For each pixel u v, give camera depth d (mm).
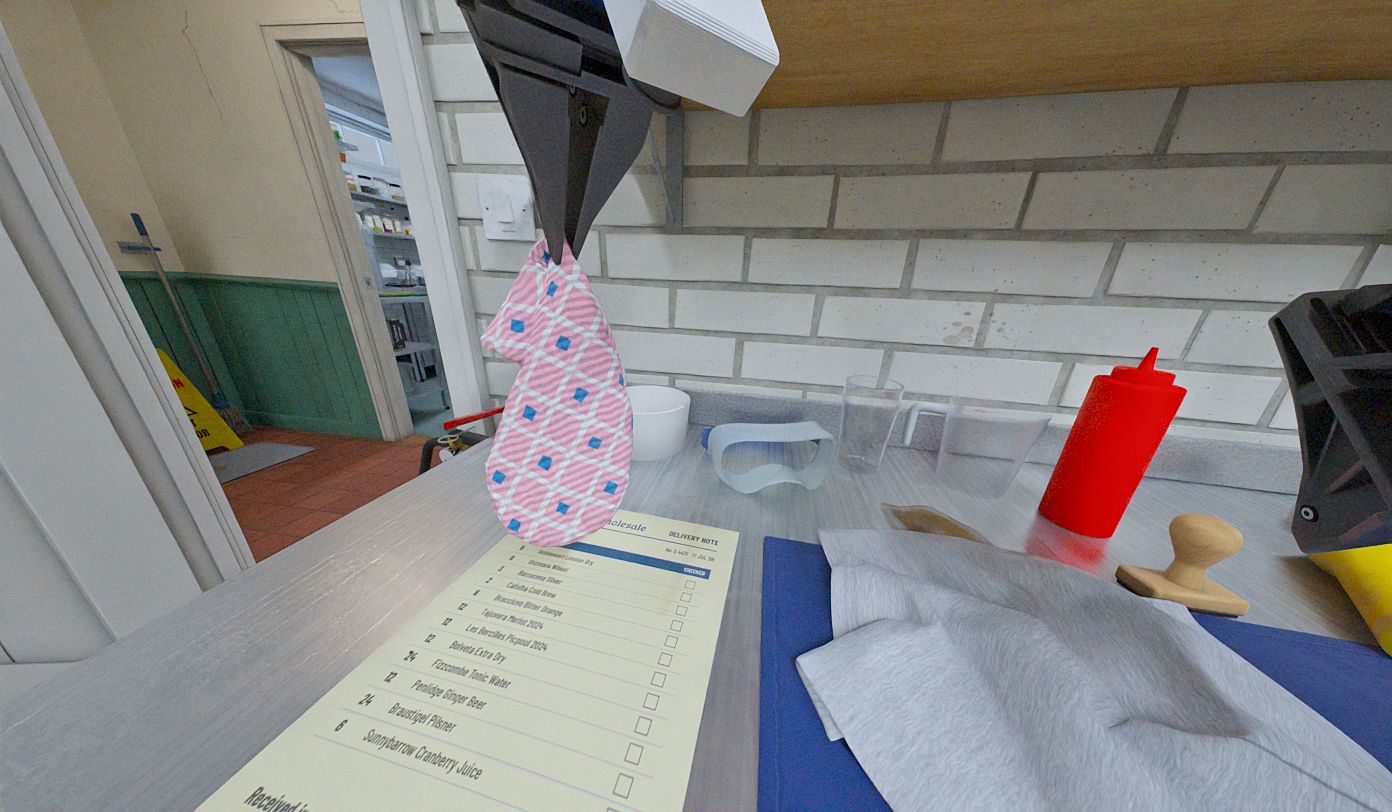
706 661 233
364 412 2410
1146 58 345
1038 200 446
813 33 318
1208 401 484
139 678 221
